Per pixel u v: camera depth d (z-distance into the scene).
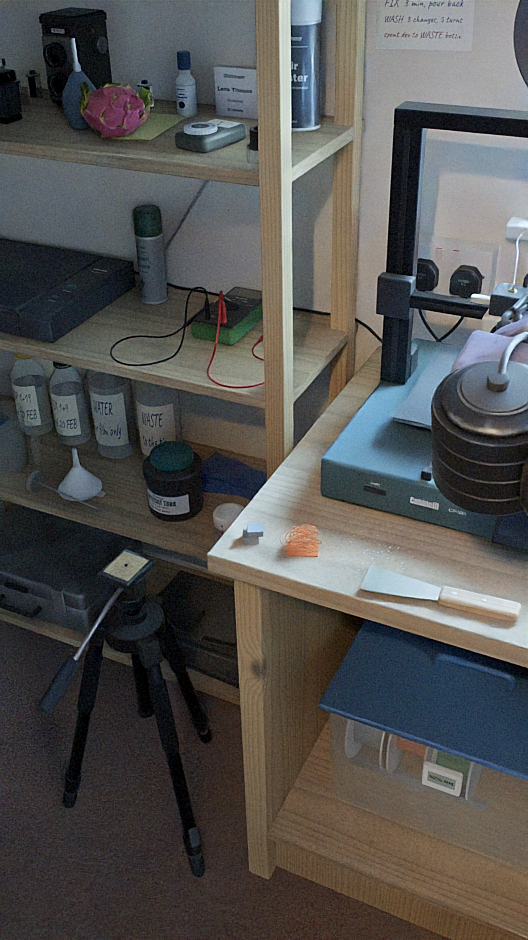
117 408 1.893
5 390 2.204
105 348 1.613
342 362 1.682
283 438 1.483
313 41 1.366
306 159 1.314
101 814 1.769
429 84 1.427
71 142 1.407
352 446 1.274
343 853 1.537
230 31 1.519
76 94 1.435
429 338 1.649
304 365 1.546
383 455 1.254
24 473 1.925
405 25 1.396
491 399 0.698
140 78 1.633
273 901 1.618
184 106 1.508
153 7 1.555
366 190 1.558
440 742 1.413
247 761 1.493
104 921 1.594
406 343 1.373
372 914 1.595
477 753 1.395
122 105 1.361
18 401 2.002
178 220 1.750
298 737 1.614
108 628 1.501
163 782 1.827
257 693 1.392
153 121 1.493
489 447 0.688
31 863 1.688
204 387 1.500
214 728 1.935
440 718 1.451
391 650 1.574
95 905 1.618
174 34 1.564
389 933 1.567
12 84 1.489
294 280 1.708
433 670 1.535
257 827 1.580
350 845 1.549
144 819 1.758
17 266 1.780
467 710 1.463
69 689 2.031
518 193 1.453
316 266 1.673
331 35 1.452
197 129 1.336
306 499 1.302
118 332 1.664
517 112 1.173
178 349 1.584
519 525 1.149
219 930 1.577
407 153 1.227
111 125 1.377
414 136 1.212
